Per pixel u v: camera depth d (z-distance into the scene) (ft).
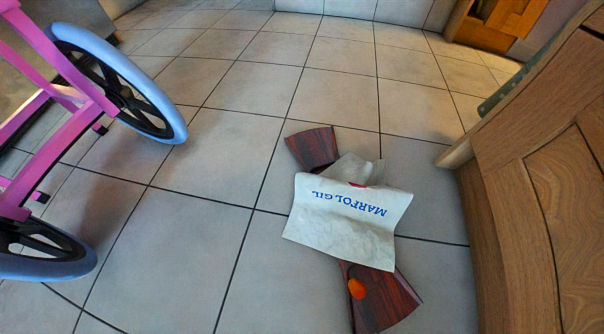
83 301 1.054
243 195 1.516
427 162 1.710
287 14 3.521
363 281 1.180
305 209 1.394
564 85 0.599
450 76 2.504
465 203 1.445
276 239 1.342
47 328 0.916
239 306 1.119
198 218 1.408
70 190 1.494
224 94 2.176
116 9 3.716
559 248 0.570
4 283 1.017
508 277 0.781
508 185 0.900
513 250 0.794
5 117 1.542
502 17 2.437
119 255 1.239
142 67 2.534
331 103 2.109
